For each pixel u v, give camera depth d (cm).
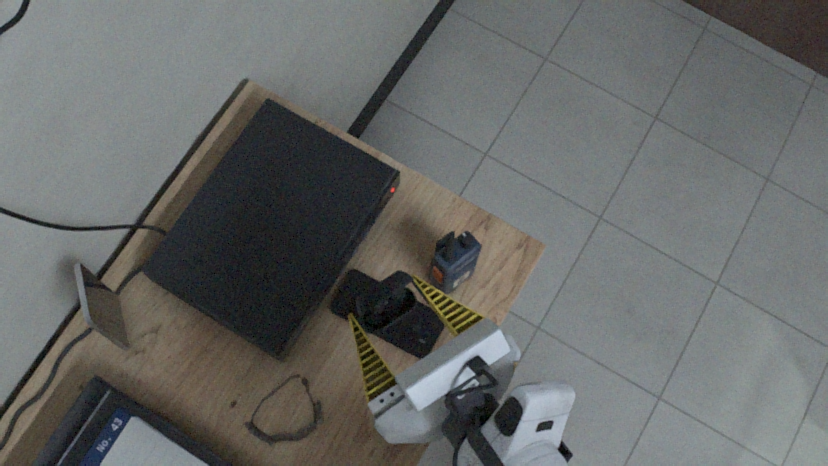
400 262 119.5
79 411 108.3
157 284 117.2
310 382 114.1
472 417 73.9
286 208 116.5
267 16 127.2
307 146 119.4
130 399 106.6
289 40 139.3
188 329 116.2
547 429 72.4
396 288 85.1
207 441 111.4
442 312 84.6
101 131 102.6
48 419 112.0
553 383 72.6
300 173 118.1
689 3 217.7
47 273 108.3
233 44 122.1
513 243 120.6
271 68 138.8
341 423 112.4
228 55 122.6
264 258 114.2
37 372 114.0
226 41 119.7
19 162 90.8
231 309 112.0
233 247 114.6
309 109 165.3
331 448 111.4
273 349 110.4
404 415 78.3
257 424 112.2
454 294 118.1
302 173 118.1
